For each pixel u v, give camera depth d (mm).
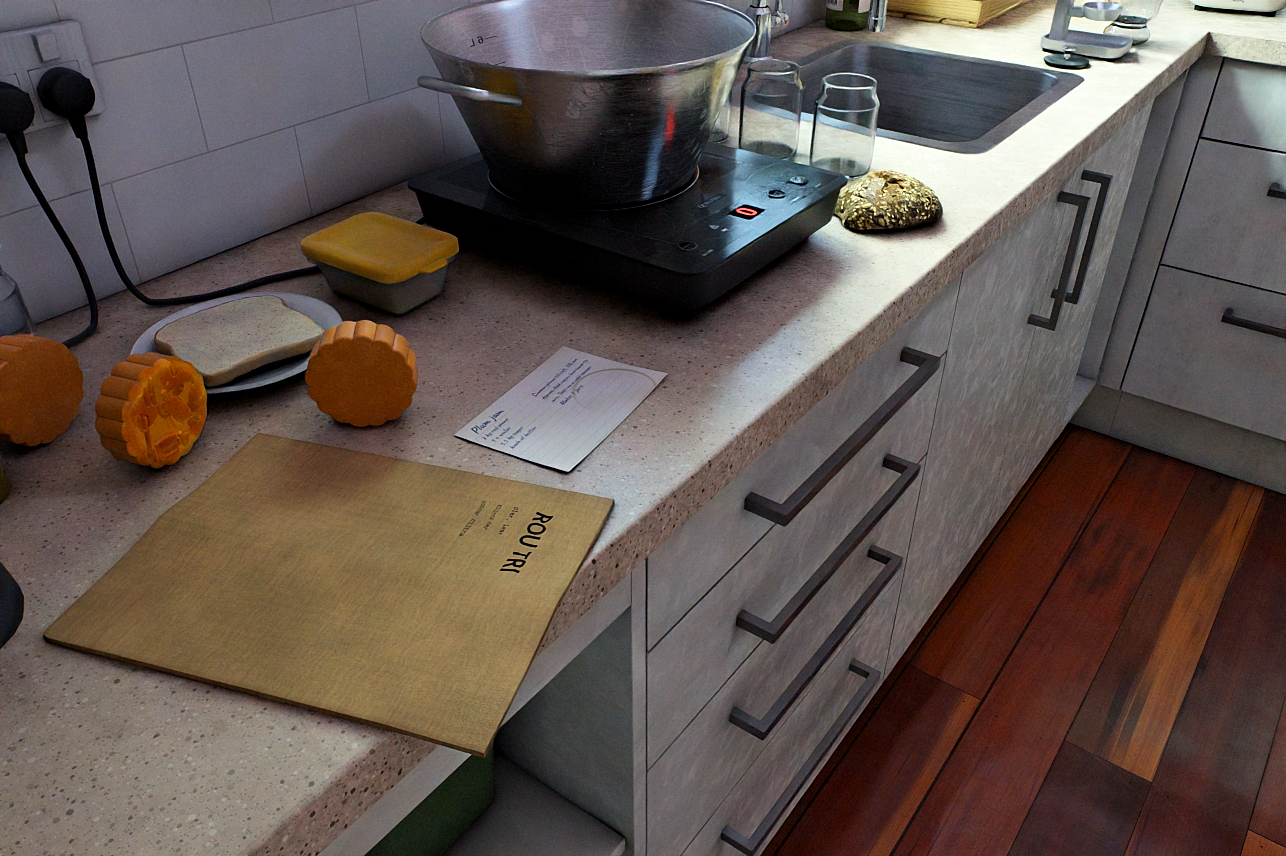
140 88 902
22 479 713
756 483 866
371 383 745
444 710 540
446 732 529
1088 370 2212
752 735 1097
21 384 716
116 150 904
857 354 906
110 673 566
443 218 1004
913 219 1059
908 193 1062
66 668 569
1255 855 1460
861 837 1484
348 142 1103
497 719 537
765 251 934
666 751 910
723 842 1145
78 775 511
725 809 1109
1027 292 1425
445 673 560
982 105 1632
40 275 887
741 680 1007
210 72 950
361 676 559
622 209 957
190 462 730
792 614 938
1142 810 1521
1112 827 1498
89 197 899
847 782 1562
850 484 1075
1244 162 1866
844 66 1703
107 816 491
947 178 1194
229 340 823
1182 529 2058
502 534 658
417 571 623
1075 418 2357
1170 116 1888
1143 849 1468
